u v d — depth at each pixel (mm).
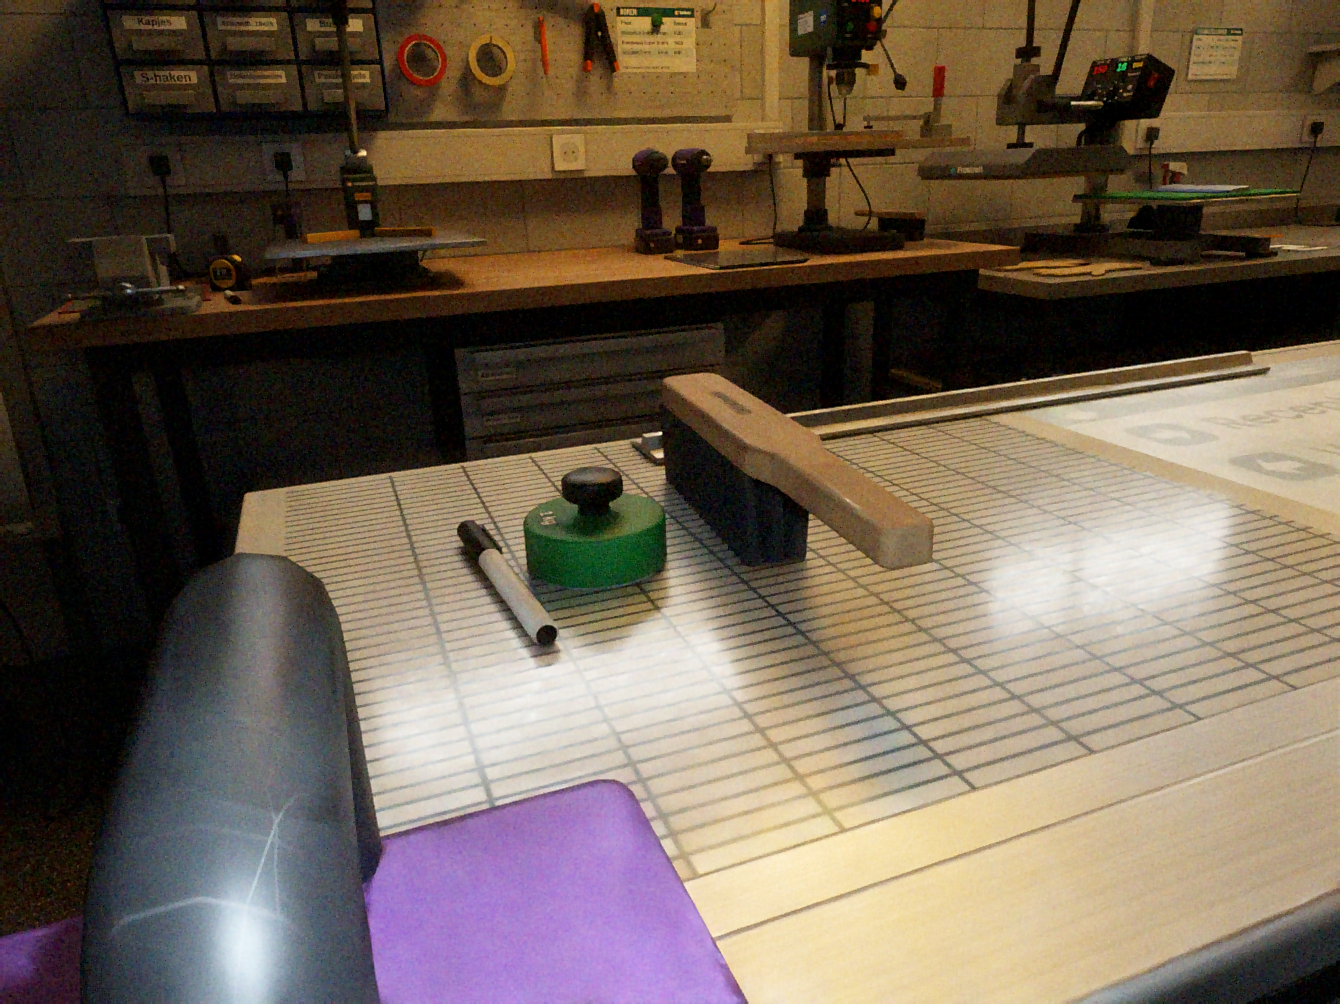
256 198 2145
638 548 459
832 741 332
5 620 2231
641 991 111
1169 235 2435
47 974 117
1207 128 3013
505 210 2353
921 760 320
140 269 1426
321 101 1950
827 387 2740
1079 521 521
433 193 2279
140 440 1595
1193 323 2954
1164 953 137
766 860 244
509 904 125
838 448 670
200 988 58
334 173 2140
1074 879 151
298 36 1899
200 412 2243
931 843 247
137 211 2069
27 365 2085
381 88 1983
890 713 348
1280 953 140
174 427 2129
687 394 547
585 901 125
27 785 1810
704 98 2424
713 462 504
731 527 494
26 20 1897
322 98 1949
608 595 453
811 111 2186
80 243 1409
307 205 2188
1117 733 331
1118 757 279
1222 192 2277
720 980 113
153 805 66
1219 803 167
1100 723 337
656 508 487
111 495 2229
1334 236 2842
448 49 2172
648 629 418
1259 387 792
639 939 119
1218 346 2884
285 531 552
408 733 347
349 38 1933
